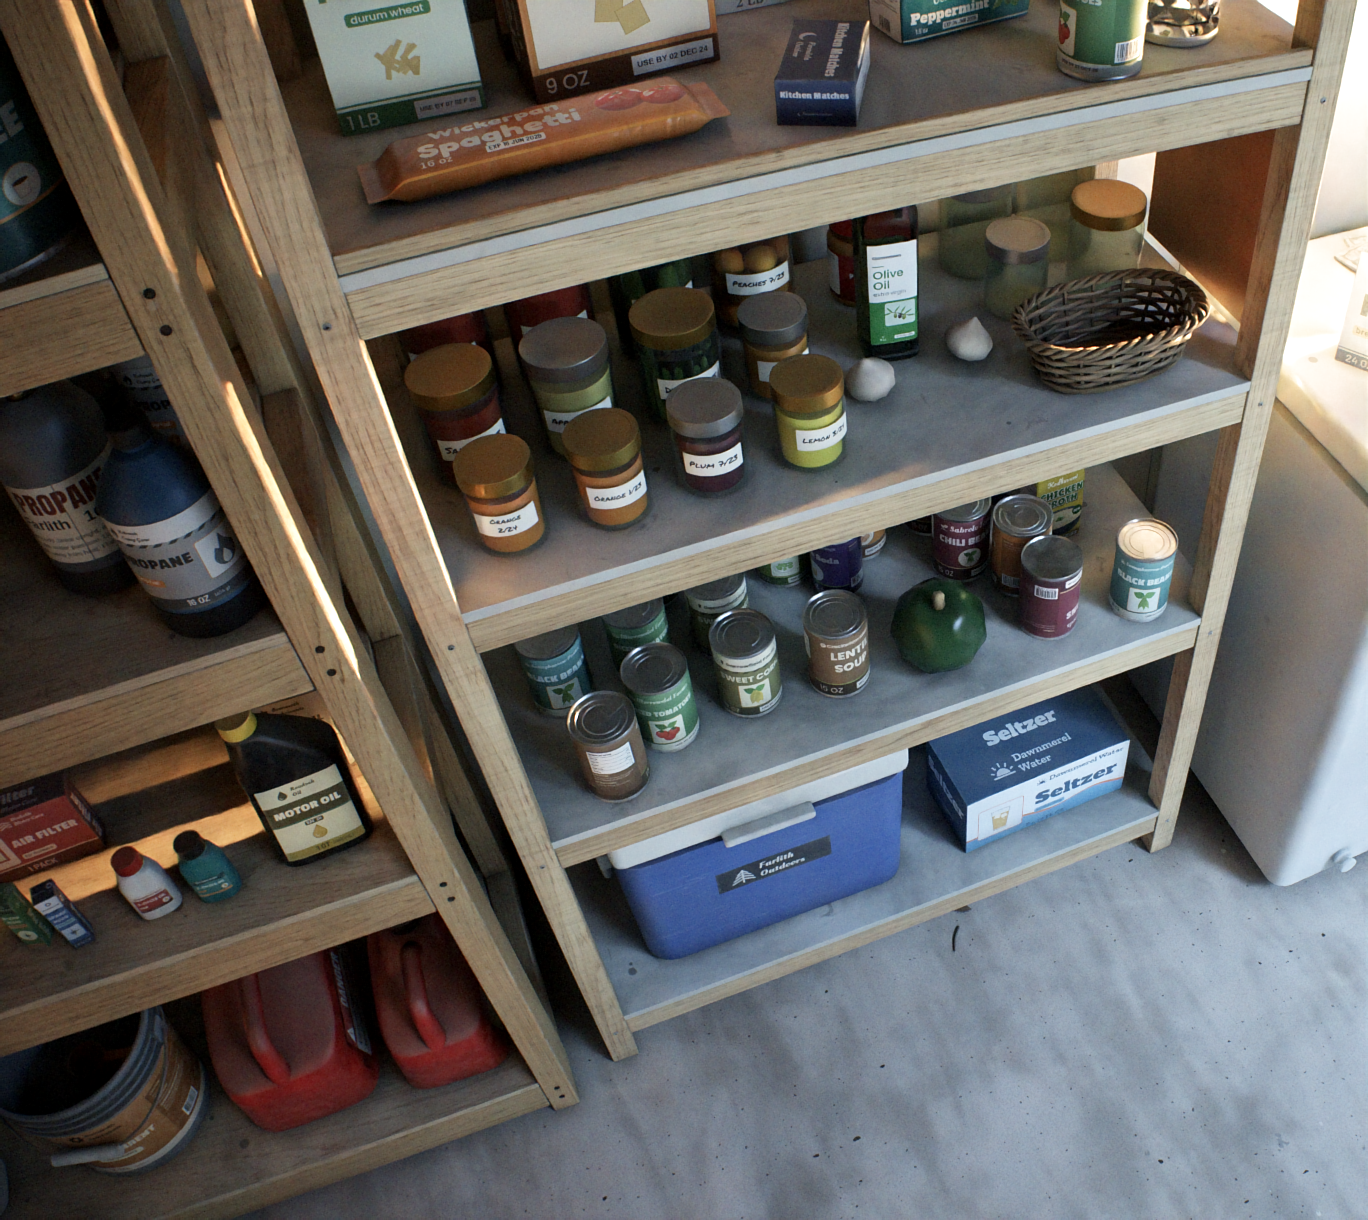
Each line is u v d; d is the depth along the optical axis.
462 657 1.225
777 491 1.304
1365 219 1.960
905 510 1.347
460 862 1.424
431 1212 1.715
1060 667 1.654
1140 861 2.115
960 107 1.096
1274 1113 1.835
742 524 1.272
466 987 1.689
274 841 1.312
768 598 1.725
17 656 1.043
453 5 1.025
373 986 1.690
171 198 0.892
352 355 0.970
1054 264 1.576
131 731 1.064
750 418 1.378
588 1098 1.835
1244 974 1.982
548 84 1.091
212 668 1.058
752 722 1.590
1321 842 1.982
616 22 1.084
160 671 1.037
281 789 1.266
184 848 1.257
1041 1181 1.769
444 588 1.160
